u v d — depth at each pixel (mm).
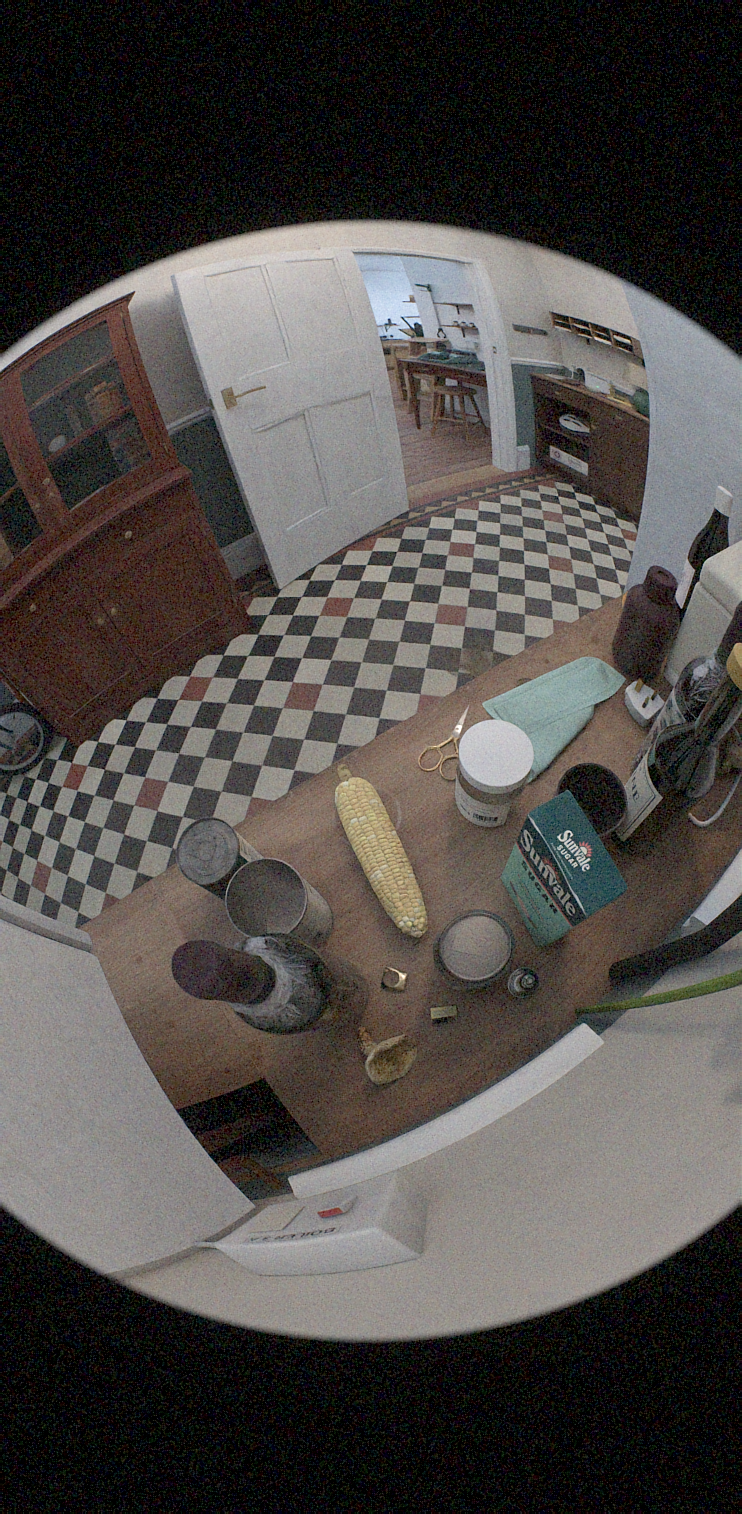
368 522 1972
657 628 468
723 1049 112
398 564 1892
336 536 1907
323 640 1740
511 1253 57
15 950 207
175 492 1168
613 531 1906
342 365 1166
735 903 196
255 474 1397
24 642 1204
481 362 1961
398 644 1685
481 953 346
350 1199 133
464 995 439
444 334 1916
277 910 501
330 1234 94
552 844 320
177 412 1142
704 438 339
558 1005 417
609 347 984
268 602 1890
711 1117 69
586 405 1470
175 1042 444
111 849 1477
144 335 608
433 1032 426
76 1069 185
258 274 411
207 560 1465
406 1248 84
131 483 1101
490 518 2001
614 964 415
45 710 1476
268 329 823
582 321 823
